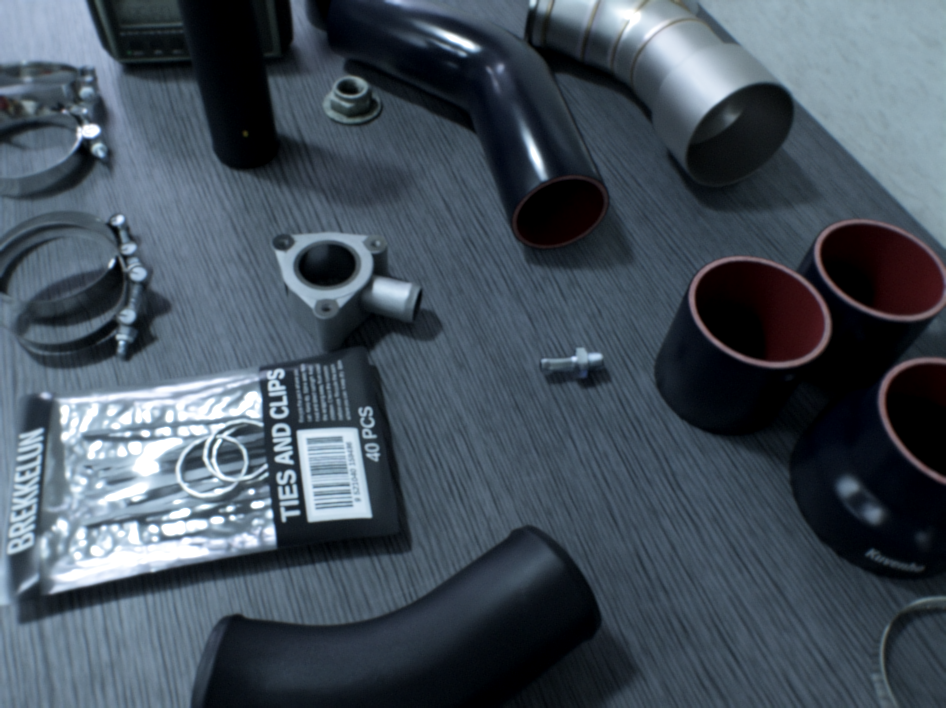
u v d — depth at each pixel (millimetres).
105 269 546
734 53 574
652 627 422
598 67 687
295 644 350
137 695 390
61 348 497
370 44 640
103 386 492
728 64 564
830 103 753
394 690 338
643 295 557
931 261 489
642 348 530
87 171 601
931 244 602
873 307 544
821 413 465
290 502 426
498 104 573
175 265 551
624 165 636
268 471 433
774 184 632
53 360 501
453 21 615
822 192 629
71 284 537
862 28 695
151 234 567
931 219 686
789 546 453
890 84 685
